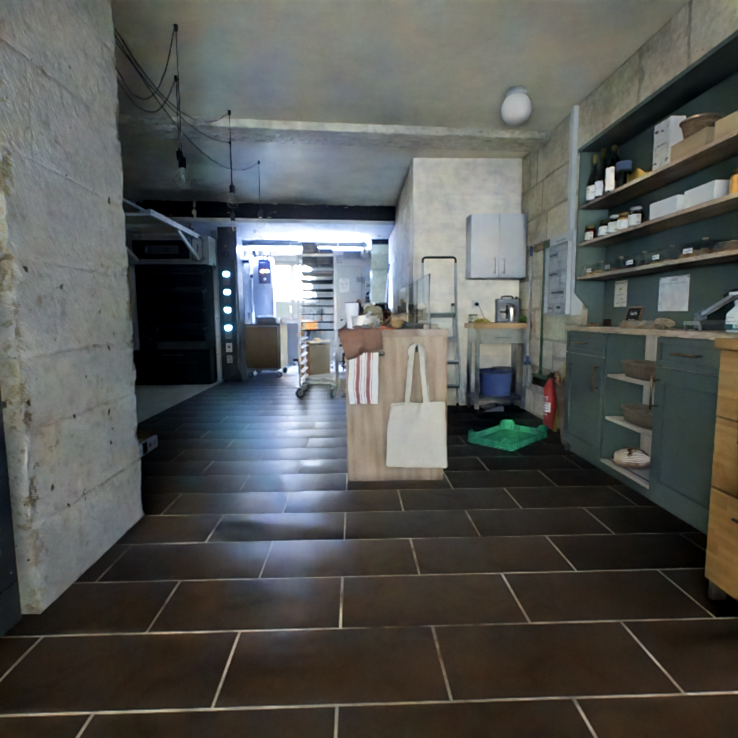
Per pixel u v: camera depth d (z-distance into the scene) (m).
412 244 5.120
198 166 5.237
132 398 2.306
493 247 4.884
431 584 1.763
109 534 2.065
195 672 1.334
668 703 1.216
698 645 1.428
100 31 2.039
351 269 10.235
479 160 5.022
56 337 1.713
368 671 1.333
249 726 1.156
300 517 2.360
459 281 5.155
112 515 2.097
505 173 5.046
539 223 4.603
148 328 7.137
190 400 5.726
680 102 2.523
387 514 2.389
